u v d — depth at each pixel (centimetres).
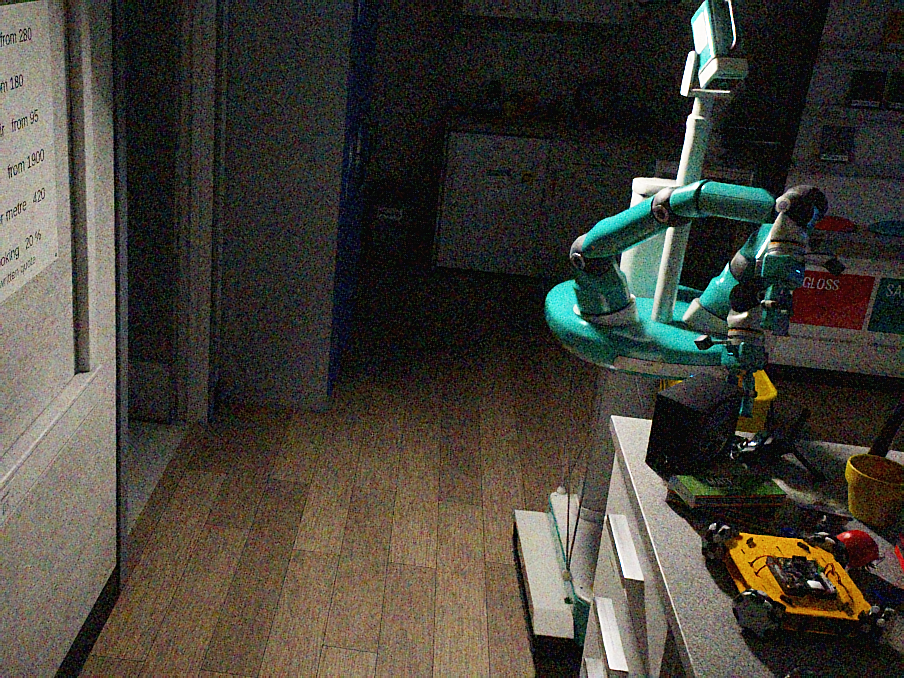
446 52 578.4
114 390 257.4
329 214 361.6
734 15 220.2
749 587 152.2
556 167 534.1
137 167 341.4
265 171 359.4
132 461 347.3
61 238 209.9
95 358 230.7
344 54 341.9
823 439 398.7
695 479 173.9
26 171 188.3
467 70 579.5
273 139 355.1
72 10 200.9
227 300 378.3
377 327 476.9
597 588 213.6
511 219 542.6
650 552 164.6
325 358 381.0
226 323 381.5
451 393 413.7
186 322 363.0
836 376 440.5
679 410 181.7
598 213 539.4
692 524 170.4
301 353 381.6
